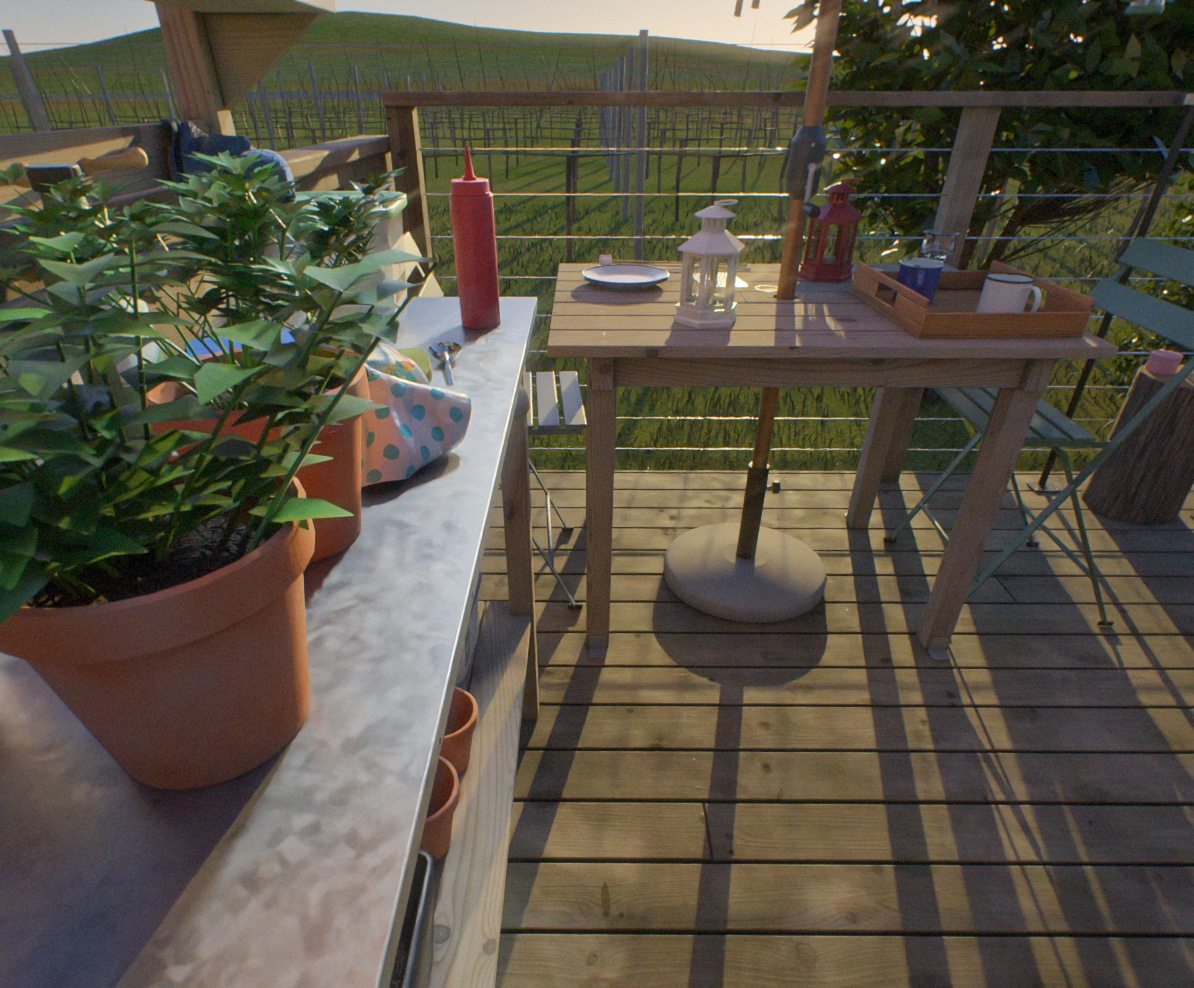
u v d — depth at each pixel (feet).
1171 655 5.537
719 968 3.562
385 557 1.588
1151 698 5.143
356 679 1.260
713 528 6.803
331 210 1.446
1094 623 5.869
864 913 3.798
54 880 0.939
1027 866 4.029
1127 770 4.598
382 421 1.835
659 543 6.901
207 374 0.827
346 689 1.238
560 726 4.914
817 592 5.982
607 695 5.166
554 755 4.700
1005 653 5.556
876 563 6.610
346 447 1.488
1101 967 3.567
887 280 4.629
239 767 1.070
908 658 5.506
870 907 3.826
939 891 3.902
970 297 5.031
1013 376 4.378
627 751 4.731
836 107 8.334
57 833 0.998
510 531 4.119
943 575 5.289
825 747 4.756
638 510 7.441
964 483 7.956
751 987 3.487
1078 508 5.226
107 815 1.023
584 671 5.379
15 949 0.864
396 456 1.830
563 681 5.288
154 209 1.345
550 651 5.571
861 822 4.271
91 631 0.812
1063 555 6.725
